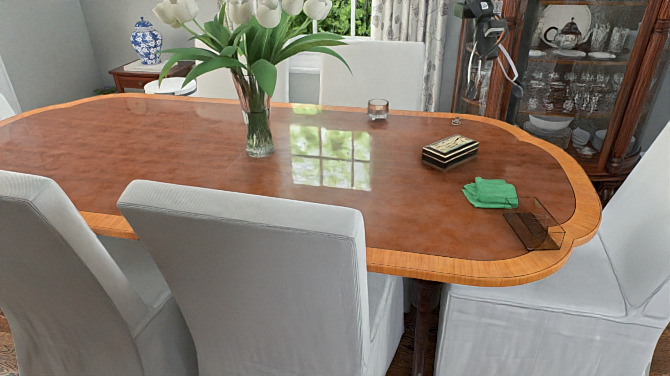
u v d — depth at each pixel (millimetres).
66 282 1057
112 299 1089
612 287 1287
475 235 1063
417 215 1141
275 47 1274
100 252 1025
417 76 1931
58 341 1297
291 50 1276
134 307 1167
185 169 1382
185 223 808
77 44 3234
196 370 1501
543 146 1489
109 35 3293
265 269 843
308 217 756
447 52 2821
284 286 870
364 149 1490
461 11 1304
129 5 3143
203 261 883
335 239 731
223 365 1190
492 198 1163
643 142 2825
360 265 793
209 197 810
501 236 1058
